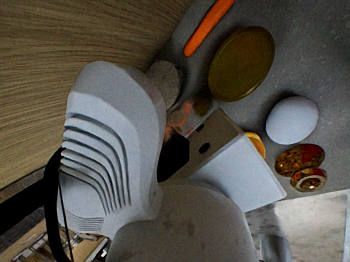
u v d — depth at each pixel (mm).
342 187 215
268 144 242
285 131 181
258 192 60
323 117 179
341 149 188
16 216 3113
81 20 108
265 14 147
